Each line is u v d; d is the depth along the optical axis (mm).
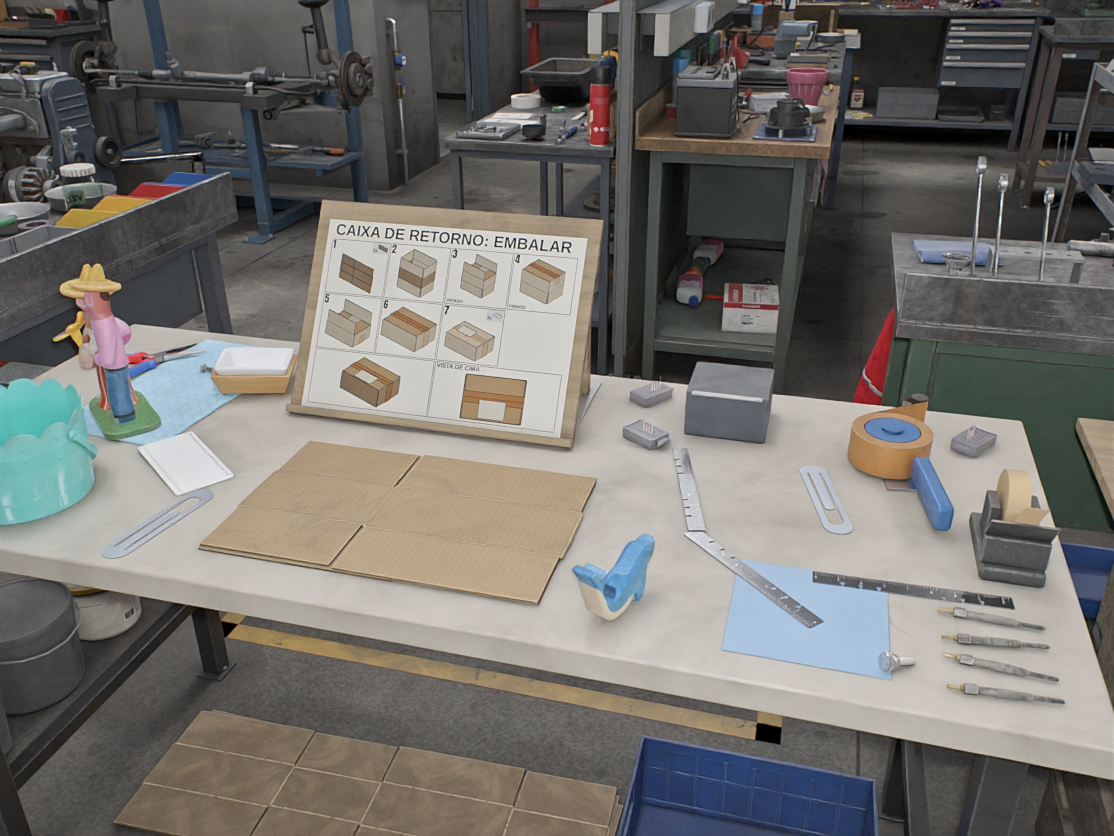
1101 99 5294
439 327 1485
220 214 2199
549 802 1809
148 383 1622
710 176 3715
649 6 3067
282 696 2075
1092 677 991
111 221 1871
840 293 4286
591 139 3133
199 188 2116
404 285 1505
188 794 1833
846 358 3651
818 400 1560
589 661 1030
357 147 5261
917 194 5804
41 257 1716
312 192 5938
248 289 4375
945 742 953
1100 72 3897
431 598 1108
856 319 4006
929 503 1221
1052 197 1547
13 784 1586
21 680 1994
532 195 5854
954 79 6725
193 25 5823
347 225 1537
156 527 1241
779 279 3930
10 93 2934
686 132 3043
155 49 5328
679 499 1295
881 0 7187
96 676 2136
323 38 4713
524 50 8046
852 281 4426
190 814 1793
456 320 1479
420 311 1494
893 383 2081
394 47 5703
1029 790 1846
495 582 1122
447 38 8710
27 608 2034
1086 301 1507
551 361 1438
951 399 1721
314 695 2077
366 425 1491
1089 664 1008
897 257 1891
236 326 3975
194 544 1208
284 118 5929
